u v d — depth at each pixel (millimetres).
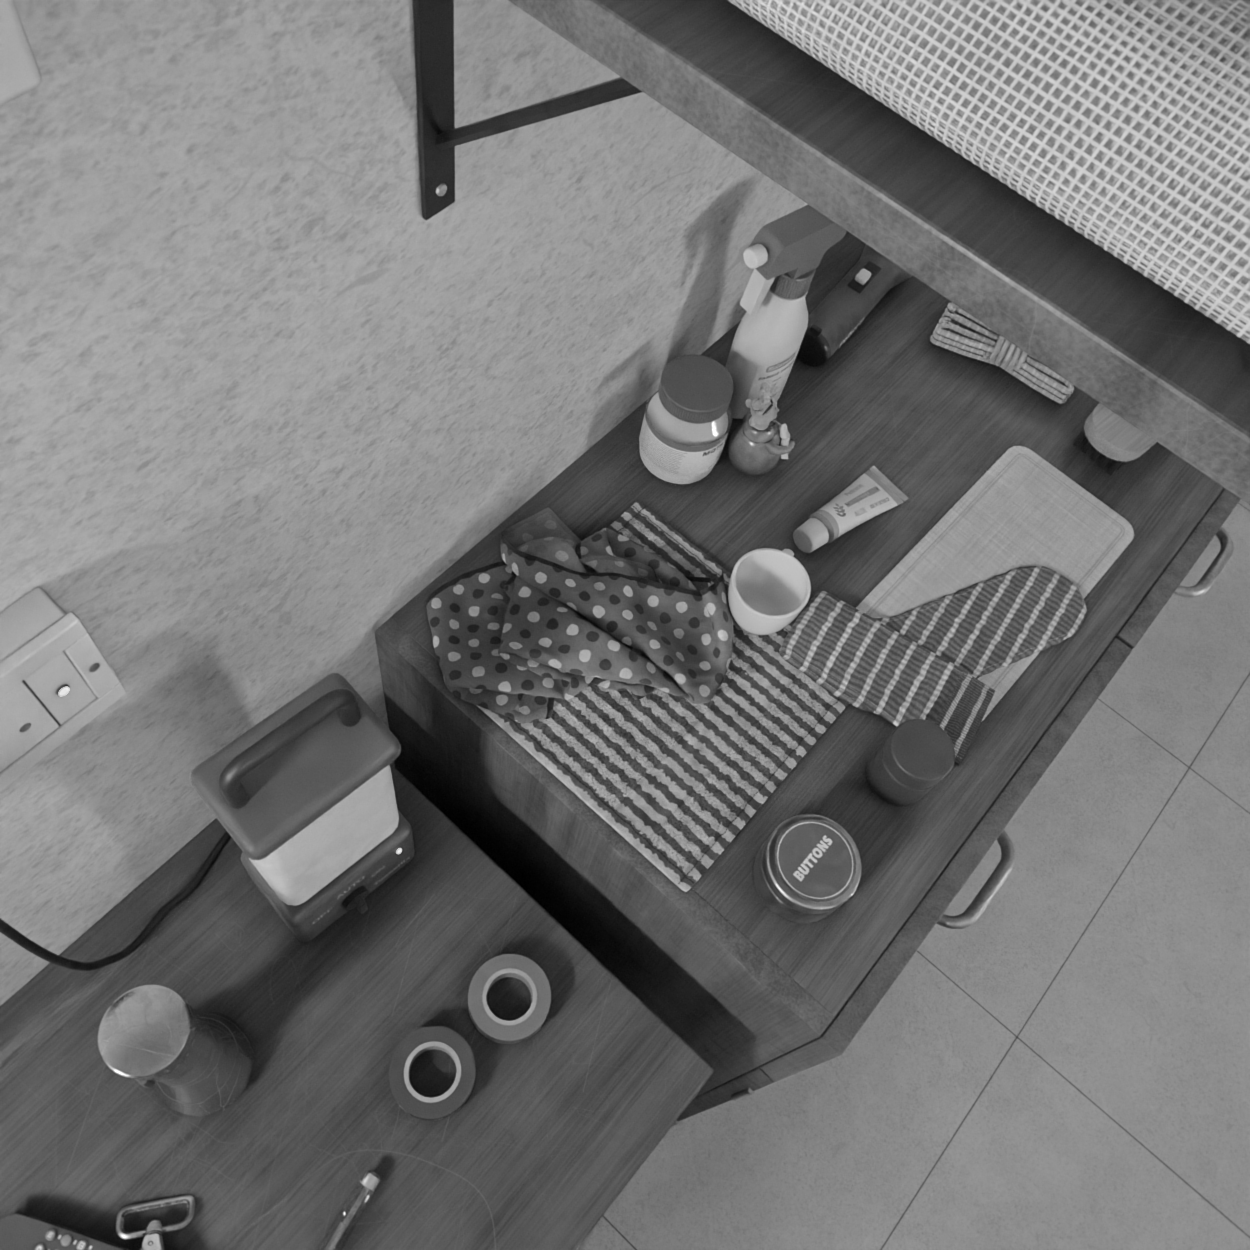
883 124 321
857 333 1102
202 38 411
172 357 508
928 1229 1545
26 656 518
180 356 512
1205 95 263
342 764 663
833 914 822
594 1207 785
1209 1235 1582
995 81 281
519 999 845
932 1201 1562
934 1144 1598
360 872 807
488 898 879
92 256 437
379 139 521
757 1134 1578
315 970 839
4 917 726
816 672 904
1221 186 265
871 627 930
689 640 898
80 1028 802
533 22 553
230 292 510
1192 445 291
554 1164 795
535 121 487
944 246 304
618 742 863
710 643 898
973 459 1042
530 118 487
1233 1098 1676
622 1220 1508
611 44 339
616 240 776
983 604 958
